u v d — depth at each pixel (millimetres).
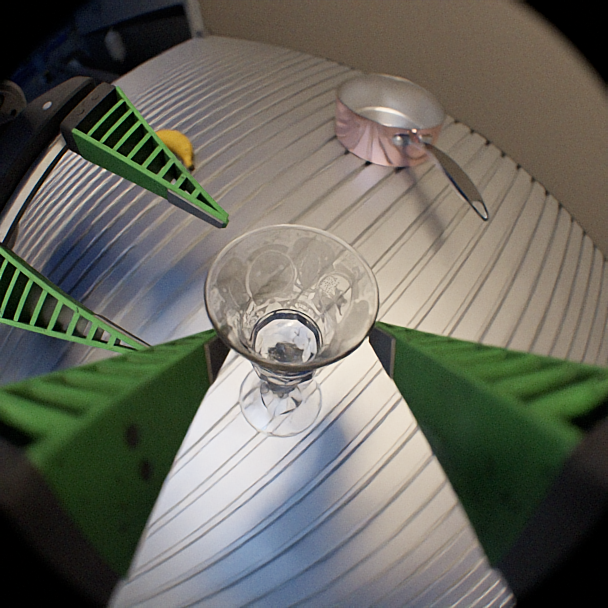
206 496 255
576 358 283
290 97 470
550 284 322
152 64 600
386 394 289
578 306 308
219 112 452
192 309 326
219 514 257
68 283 346
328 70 499
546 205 371
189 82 514
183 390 63
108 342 98
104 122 97
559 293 317
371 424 290
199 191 119
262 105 452
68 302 91
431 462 260
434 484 251
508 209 365
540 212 379
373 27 375
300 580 216
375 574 214
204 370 80
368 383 296
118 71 3982
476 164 396
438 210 362
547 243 358
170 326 320
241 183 385
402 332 93
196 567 228
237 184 385
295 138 415
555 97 235
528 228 353
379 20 351
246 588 210
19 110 81
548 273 328
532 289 329
